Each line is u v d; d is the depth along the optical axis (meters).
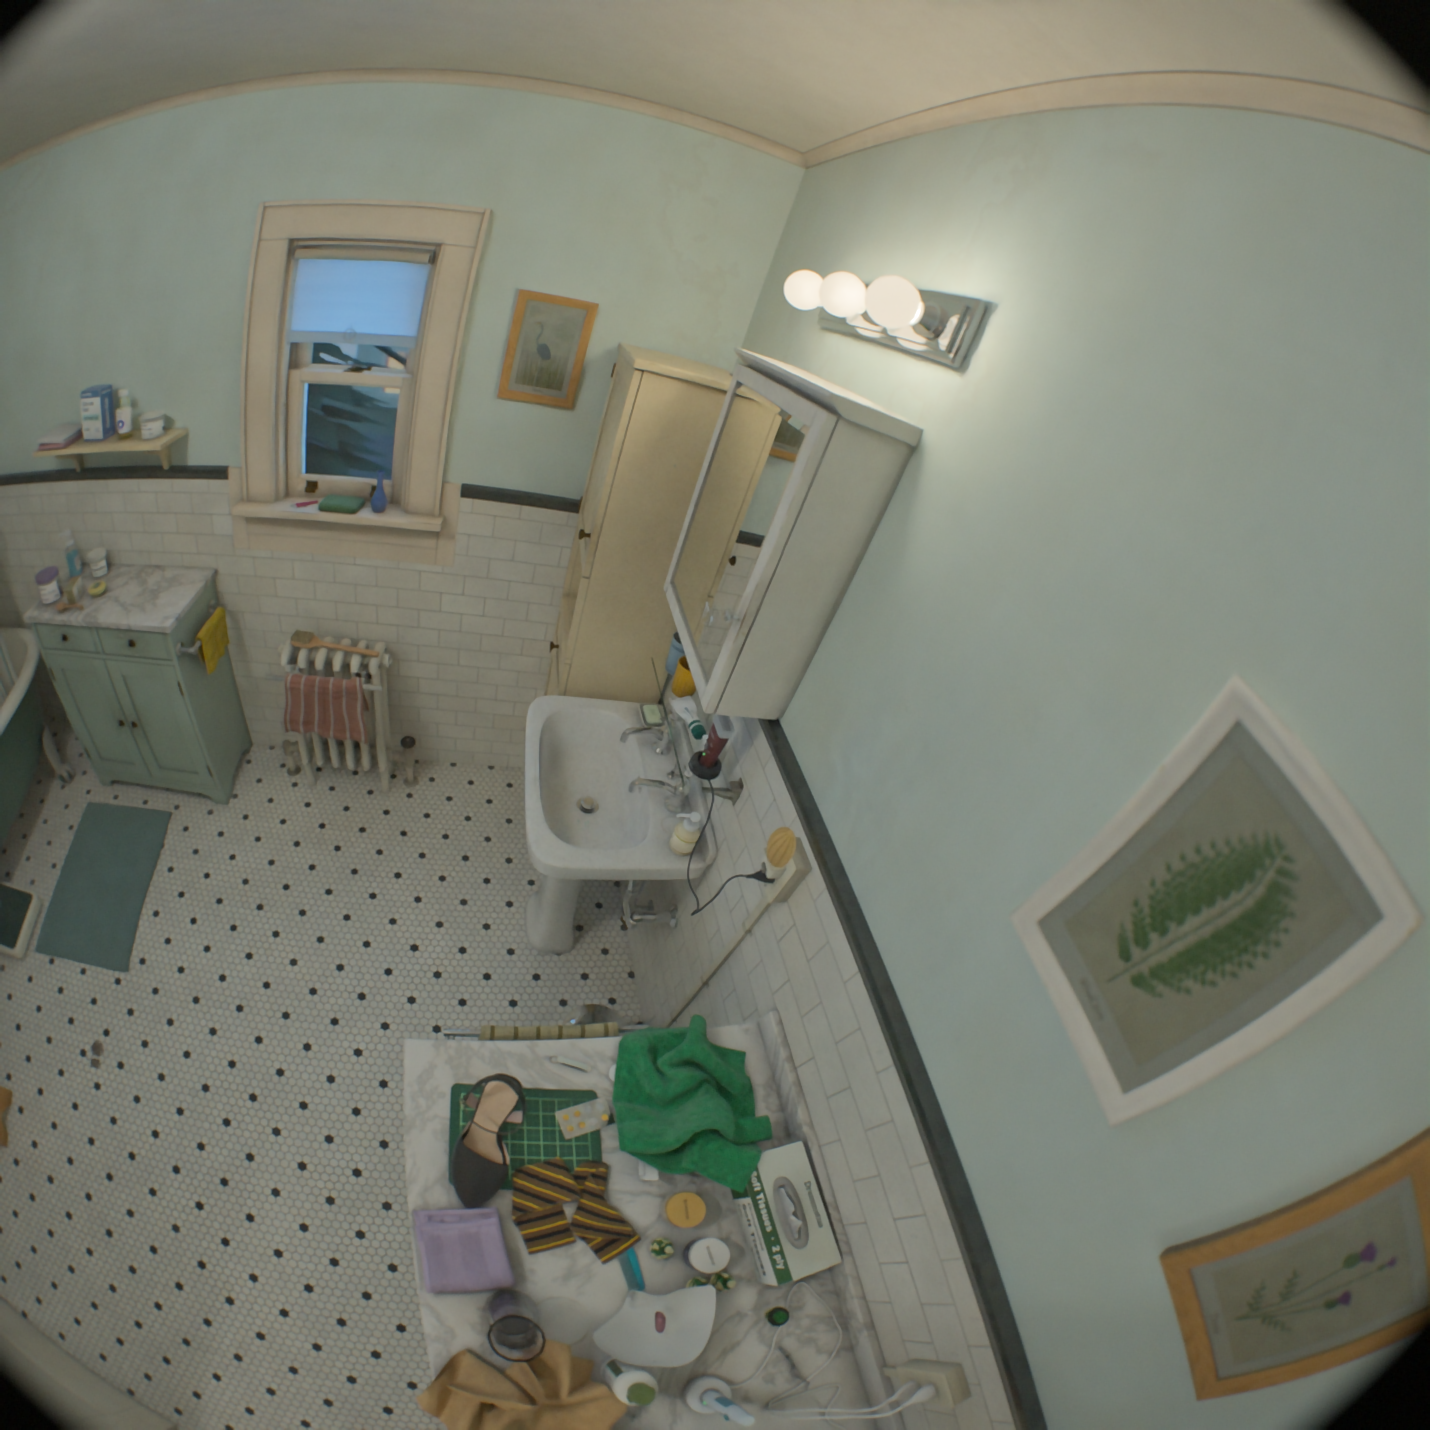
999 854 0.576
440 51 0.607
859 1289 0.556
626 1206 0.659
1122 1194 0.308
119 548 1.295
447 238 1.065
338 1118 1.148
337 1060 1.278
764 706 1.055
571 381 1.424
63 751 1.506
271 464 1.327
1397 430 0.163
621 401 1.242
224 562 1.481
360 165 0.858
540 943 1.785
